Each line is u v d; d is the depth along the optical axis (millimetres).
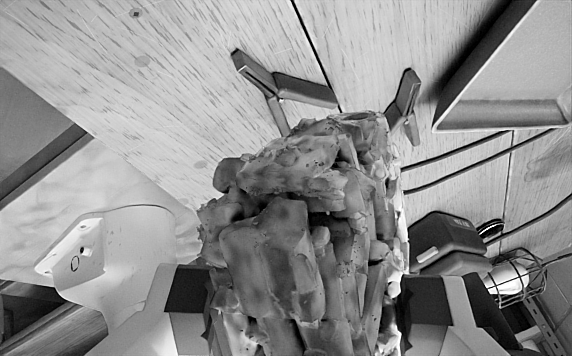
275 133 412
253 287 113
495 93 457
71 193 696
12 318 2423
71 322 1607
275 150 117
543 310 2360
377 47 369
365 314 125
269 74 347
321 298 109
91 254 751
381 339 132
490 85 443
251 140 409
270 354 125
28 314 2537
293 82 358
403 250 162
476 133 528
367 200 127
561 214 867
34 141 1609
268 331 122
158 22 290
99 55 295
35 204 690
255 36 322
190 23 298
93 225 758
